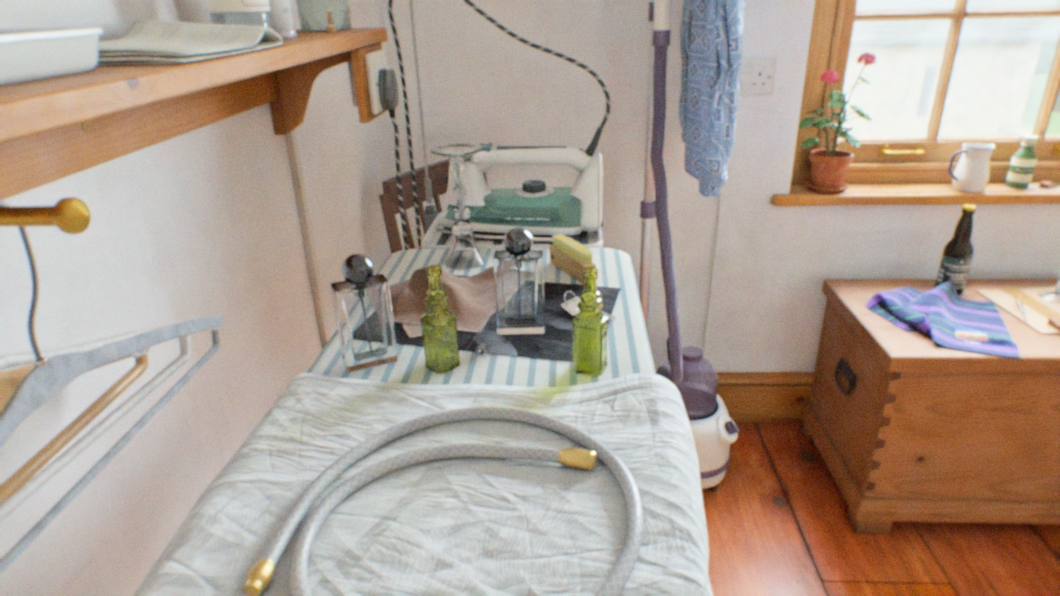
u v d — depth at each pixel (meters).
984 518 1.602
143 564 0.741
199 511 0.520
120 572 0.703
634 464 0.563
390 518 0.516
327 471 0.549
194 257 0.841
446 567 0.470
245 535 0.500
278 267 1.081
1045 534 1.633
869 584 1.510
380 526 0.508
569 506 0.523
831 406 1.814
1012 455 1.542
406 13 1.671
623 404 0.643
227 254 0.921
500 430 0.616
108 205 0.685
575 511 0.518
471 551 0.483
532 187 1.119
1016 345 1.444
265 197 1.035
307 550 0.476
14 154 0.547
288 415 0.642
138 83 0.468
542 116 1.757
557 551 0.481
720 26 1.225
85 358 0.453
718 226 1.855
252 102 0.953
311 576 0.466
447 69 1.721
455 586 0.455
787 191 1.805
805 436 1.998
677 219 1.853
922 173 1.857
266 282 1.039
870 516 1.617
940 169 1.845
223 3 0.751
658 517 0.506
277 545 0.475
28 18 0.585
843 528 1.667
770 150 1.763
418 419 0.615
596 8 1.644
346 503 0.531
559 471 0.562
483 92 1.740
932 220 1.817
